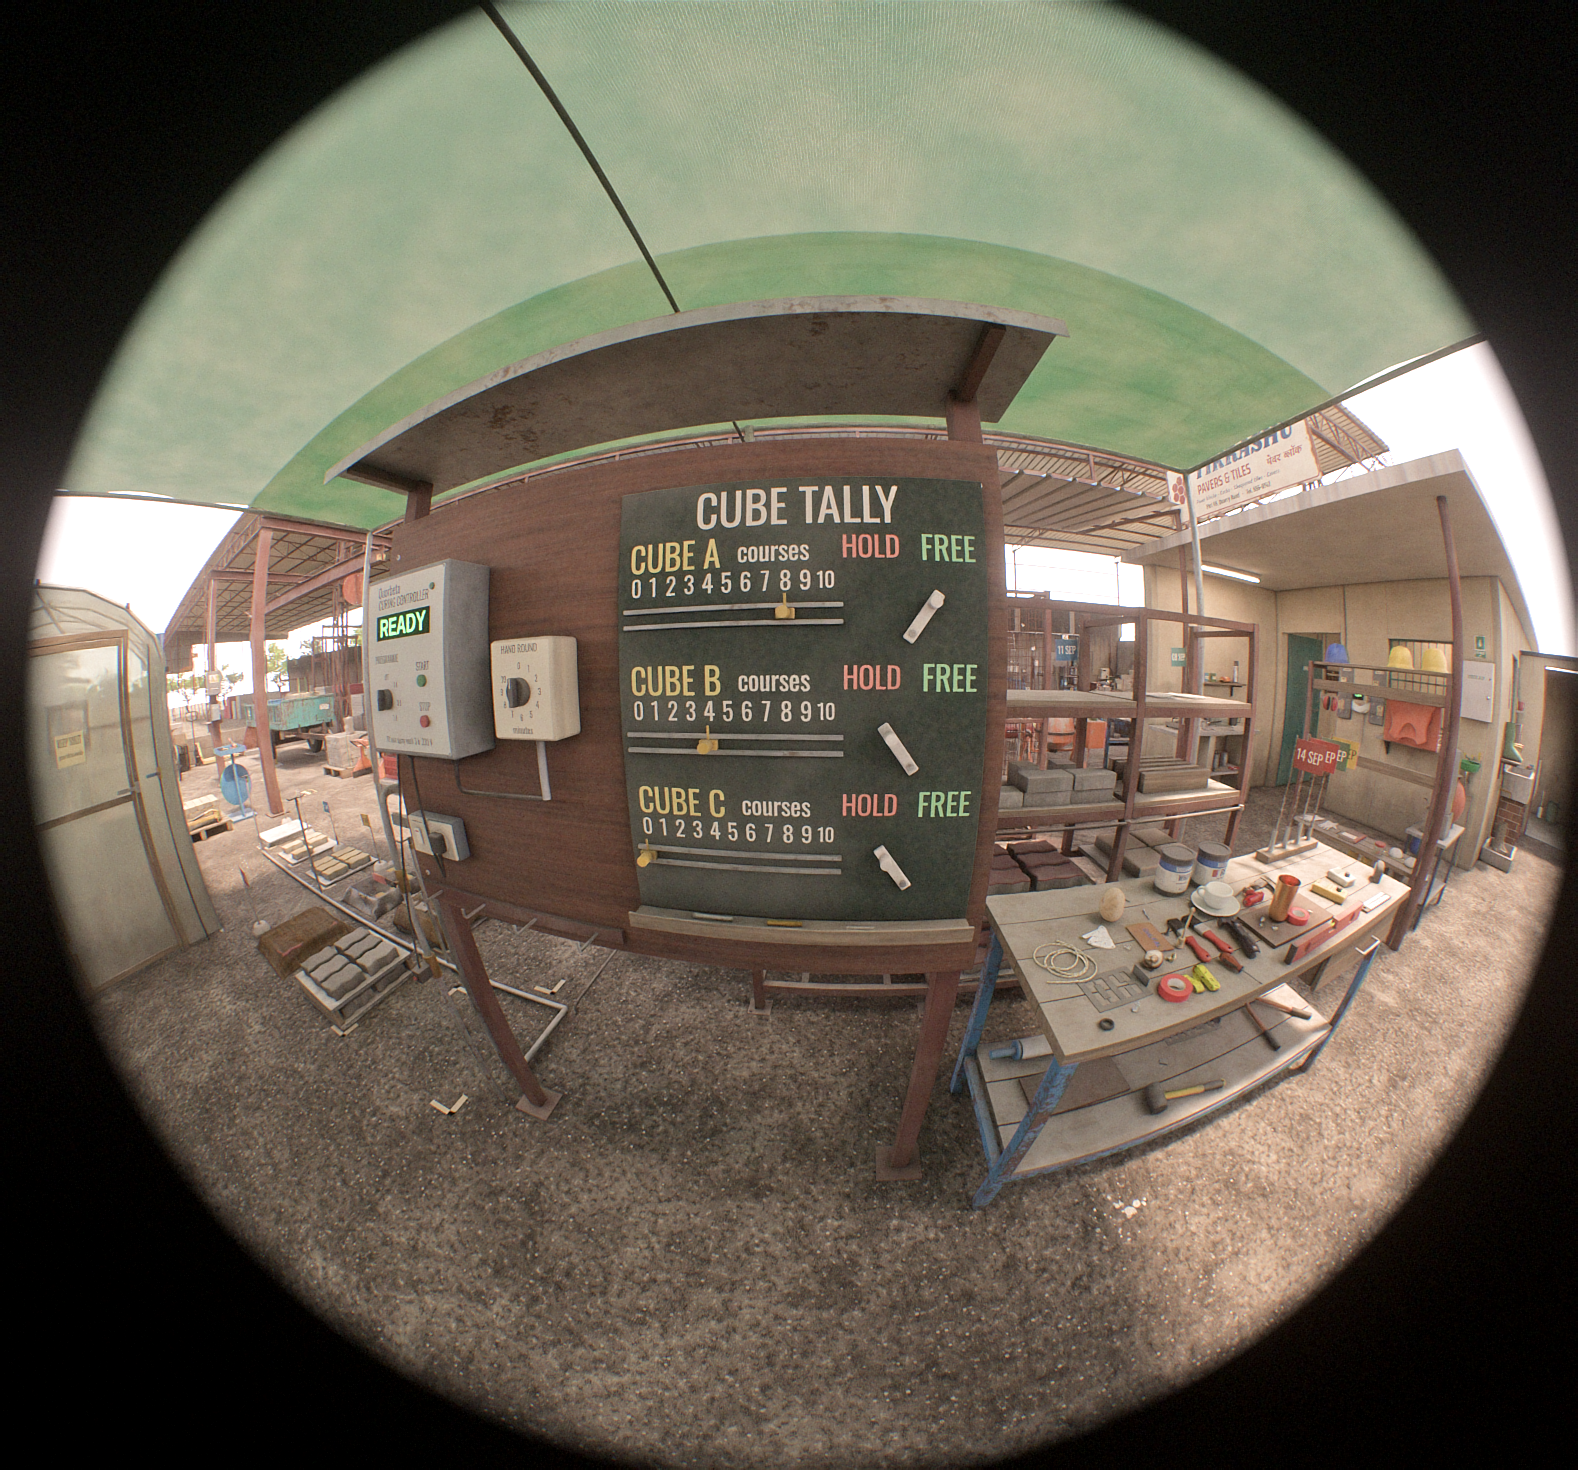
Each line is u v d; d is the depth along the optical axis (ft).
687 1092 3.880
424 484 2.427
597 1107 3.410
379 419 3.180
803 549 2.093
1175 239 1.169
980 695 2.106
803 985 5.405
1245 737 4.433
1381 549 3.991
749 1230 2.118
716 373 1.928
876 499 2.031
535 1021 4.592
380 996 3.846
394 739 2.126
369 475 1.885
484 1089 3.145
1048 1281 1.082
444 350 2.558
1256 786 12.488
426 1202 1.289
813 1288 1.476
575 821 2.466
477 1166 2.053
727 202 1.720
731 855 2.296
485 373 3.257
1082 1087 2.760
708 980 6.097
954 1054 4.407
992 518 2.049
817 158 1.328
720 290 2.778
